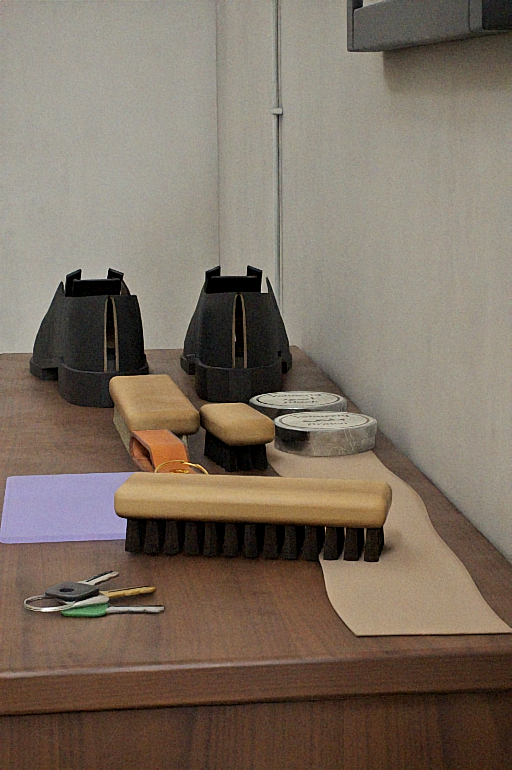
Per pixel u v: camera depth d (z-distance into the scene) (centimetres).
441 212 111.0
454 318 108.2
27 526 101.9
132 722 79.2
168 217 264.9
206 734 79.7
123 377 135.3
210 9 260.6
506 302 95.5
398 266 125.7
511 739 81.4
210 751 79.9
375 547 94.1
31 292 264.4
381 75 130.0
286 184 185.8
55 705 77.9
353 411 139.9
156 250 265.5
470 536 99.9
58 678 77.7
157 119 262.4
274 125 188.4
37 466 120.3
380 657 79.3
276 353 148.3
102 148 262.2
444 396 111.7
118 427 132.9
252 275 156.5
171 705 78.6
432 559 94.5
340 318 152.5
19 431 133.1
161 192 264.2
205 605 86.9
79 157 262.0
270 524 95.0
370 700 80.3
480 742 81.3
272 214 198.7
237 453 119.2
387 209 129.2
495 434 98.8
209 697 78.6
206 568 93.7
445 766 81.3
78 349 143.6
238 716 79.8
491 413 99.6
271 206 199.4
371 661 79.2
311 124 166.3
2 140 260.3
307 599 87.7
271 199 199.2
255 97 212.1
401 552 96.1
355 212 143.2
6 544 99.3
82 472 118.2
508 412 95.8
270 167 199.3
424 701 80.7
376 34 116.8
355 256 143.8
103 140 262.0
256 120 211.8
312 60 164.5
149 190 263.9
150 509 95.4
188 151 263.7
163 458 111.7
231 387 143.7
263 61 202.9
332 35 152.3
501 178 95.8
